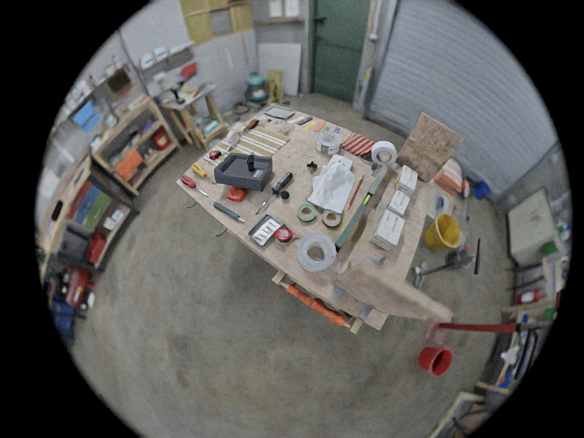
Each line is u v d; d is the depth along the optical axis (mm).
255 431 662
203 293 1169
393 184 624
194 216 1454
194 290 1174
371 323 422
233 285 1209
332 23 1228
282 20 1289
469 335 929
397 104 1671
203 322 1071
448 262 1260
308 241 477
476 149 1324
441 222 1287
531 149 648
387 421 674
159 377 777
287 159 669
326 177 575
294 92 2304
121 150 1166
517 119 625
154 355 872
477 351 827
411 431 558
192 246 1331
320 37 1486
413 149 564
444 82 1049
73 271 719
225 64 1741
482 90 776
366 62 1458
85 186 693
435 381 792
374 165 629
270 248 518
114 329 880
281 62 1946
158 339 950
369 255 506
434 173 574
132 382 651
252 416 740
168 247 1319
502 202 1455
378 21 890
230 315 1111
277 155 680
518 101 483
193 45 1076
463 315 1029
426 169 589
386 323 1082
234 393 830
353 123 2043
